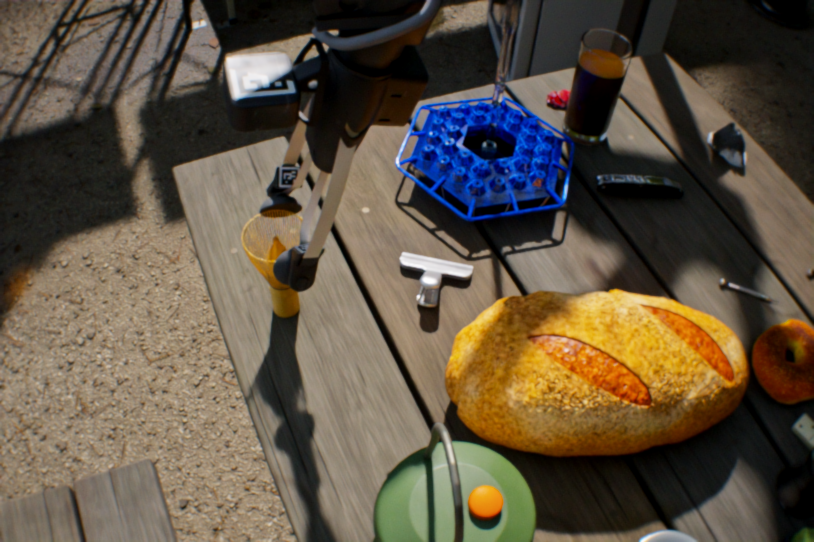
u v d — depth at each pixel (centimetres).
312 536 55.8
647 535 56.3
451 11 241.6
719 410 58.0
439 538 39.5
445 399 64.4
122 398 143.8
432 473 42.0
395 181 81.5
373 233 76.4
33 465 132.3
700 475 59.8
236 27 230.7
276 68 45.7
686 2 259.6
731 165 86.5
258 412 62.7
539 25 188.1
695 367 57.2
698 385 56.7
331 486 58.7
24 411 139.9
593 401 55.7
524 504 41.5
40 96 206.8
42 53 222.8
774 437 62.4
